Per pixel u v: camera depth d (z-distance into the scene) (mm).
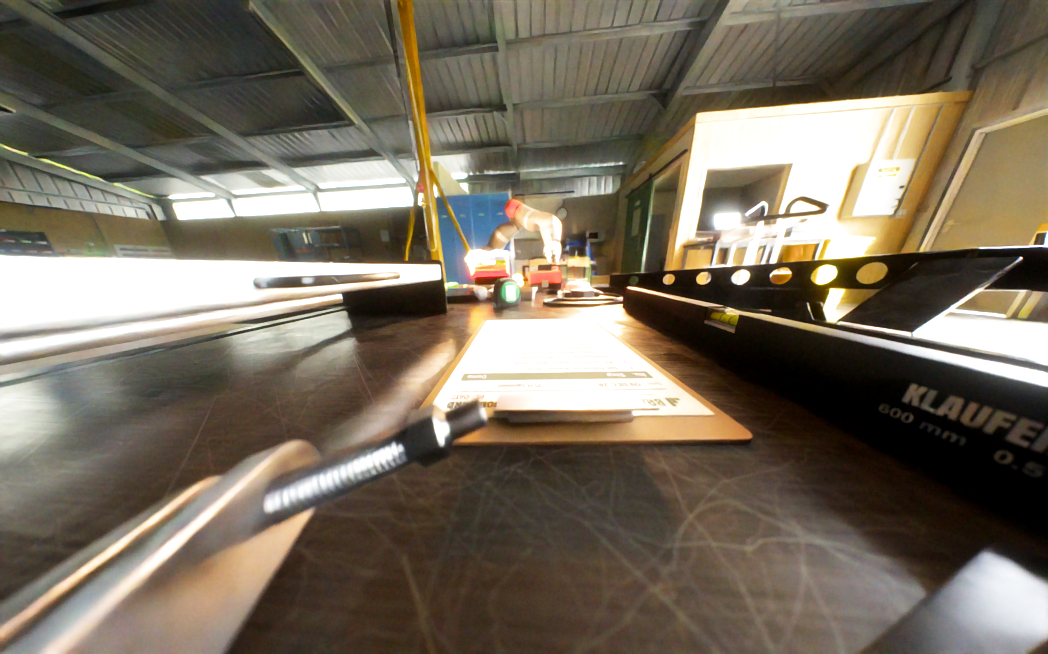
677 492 104
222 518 64
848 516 92
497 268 939
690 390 182
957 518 90
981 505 94
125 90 3754
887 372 133
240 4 2769
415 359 267
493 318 474
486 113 4150
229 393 199
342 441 141
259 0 2677
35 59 3302
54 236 5302
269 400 187
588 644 63
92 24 2930
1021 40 2280
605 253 5992
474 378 209
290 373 237
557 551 84
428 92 3842
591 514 96
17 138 4685
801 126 2763
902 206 2912
